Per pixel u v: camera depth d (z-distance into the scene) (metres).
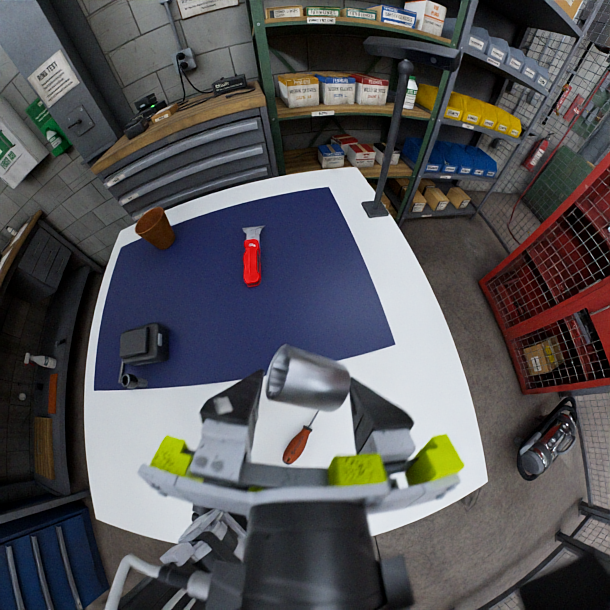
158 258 0.488
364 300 0.398
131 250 0.519
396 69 0.688
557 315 0.590
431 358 0.341
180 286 0.441
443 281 1.235
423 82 0.743
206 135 0.481
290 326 0.385
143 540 0.553
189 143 0.483
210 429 0.081
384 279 0.419
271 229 0.493
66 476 0.559
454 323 1.105
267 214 0.519
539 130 0.866
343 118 1.011
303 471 0.075
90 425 0.294
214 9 0.325
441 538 0.541
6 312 0.682
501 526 0.472
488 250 1.335
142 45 0.354
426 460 0.074
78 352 1.148
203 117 0.450
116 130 0.631
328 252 0.452
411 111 0.665
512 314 0.990
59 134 0.472
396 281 0.415
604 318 0.333
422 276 0.417
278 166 0.856
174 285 0.444
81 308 1.345
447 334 0.358
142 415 0.316
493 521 0.508
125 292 0.449
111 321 0.413
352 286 0.413
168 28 0.336
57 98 0.254
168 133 0.453
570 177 0.918
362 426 0.106
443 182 1.562
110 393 0.334
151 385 0.342
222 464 0.069
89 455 0.259
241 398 0.105
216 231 0.508
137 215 0.642
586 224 0.493
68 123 0.365
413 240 1.395
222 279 0.440
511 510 0.506
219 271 0.450
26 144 0.345
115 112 0.569
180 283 0.445
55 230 0.951
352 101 0.667
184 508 0.234
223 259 0.464
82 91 0.300
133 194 0.557
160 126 0.445
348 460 0.070
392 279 0.418
